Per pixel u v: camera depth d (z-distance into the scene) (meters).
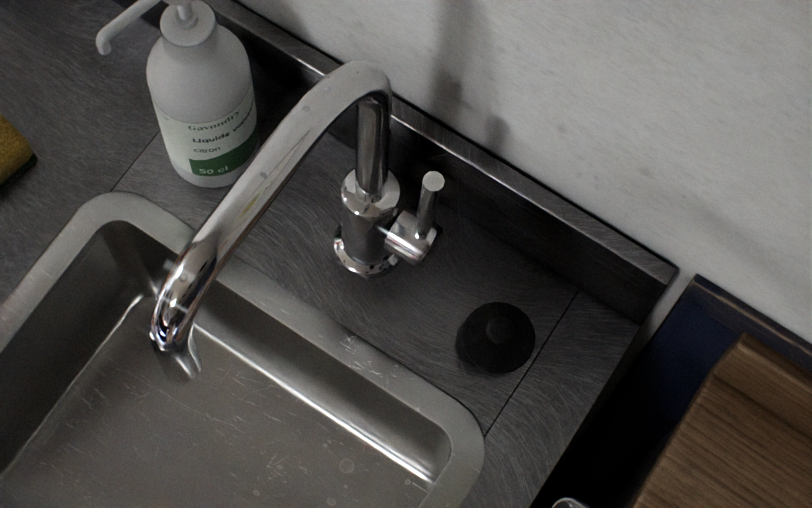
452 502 0.891
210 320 1.067
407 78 0.881
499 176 0.888
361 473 1.066
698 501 0.900
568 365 0.934
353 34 0.874
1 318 0.925
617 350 0.940
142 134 0.987
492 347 0.923
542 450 0.909
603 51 0.714
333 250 0.959
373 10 0.830
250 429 1.076
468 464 0.901
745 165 0.722
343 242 0.933
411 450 1.024
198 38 0.811
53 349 1.002
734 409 0.926
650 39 0.678
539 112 0.813
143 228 0.957
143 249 1.002
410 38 0.832
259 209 0.637
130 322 1.106
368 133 0.768
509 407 0.920
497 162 0.892
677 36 0.661
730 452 0.914
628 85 0.727
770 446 0.917
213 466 1.062
